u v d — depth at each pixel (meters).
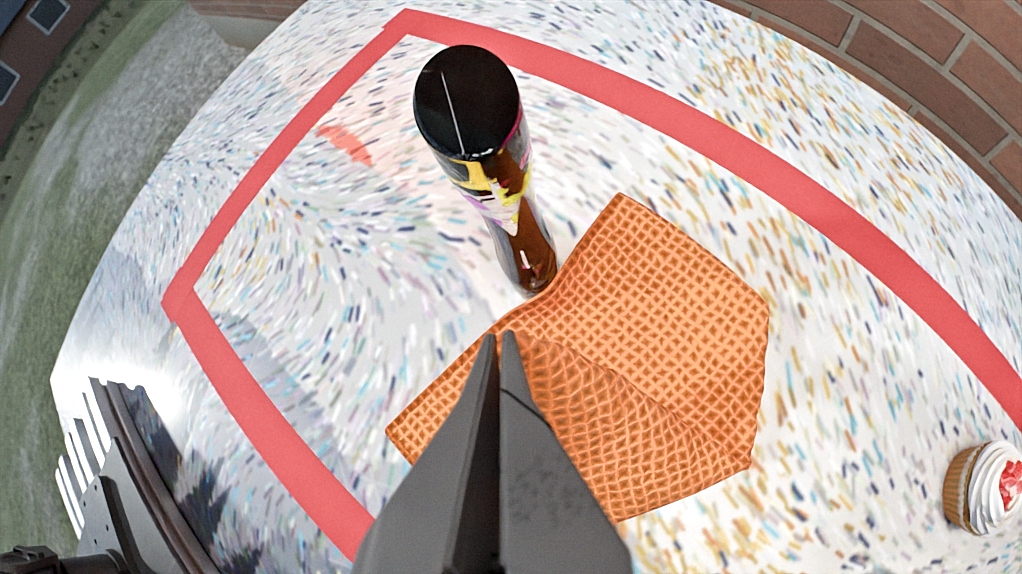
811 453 0.196
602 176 0.265
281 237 0.313
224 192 0.349
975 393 0.167
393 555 0.068
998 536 0.131
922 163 0.212
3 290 2.303
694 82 0.269
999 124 0.198
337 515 0.247
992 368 0.165
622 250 0.242
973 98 0.211
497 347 0.119
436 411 0.248
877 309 0.203
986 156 0.242
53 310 1.710
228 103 0.396
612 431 0.174
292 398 0.275
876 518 0.173
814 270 0.220
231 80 0.412
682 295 0.229
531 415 0.090
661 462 0.183
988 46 0.150
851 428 0.192
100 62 3.093
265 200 0.330
